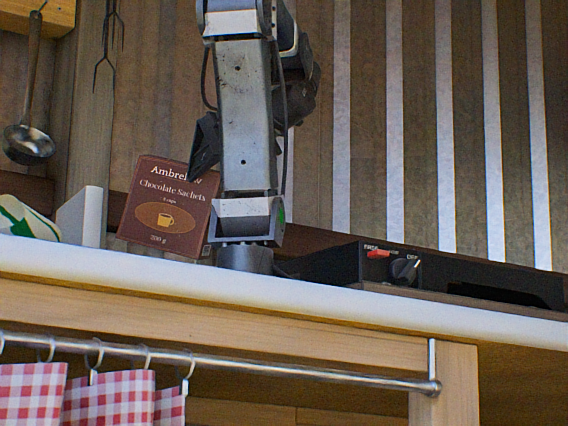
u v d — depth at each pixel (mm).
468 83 2784
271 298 1413
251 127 1594
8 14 2159
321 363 1506
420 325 1519
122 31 2182
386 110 2676
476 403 1583
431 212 2674
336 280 1685
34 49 2153
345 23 2650
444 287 1866
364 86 2626
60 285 1331
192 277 1366
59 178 2147
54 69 2250
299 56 1825
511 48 2882
